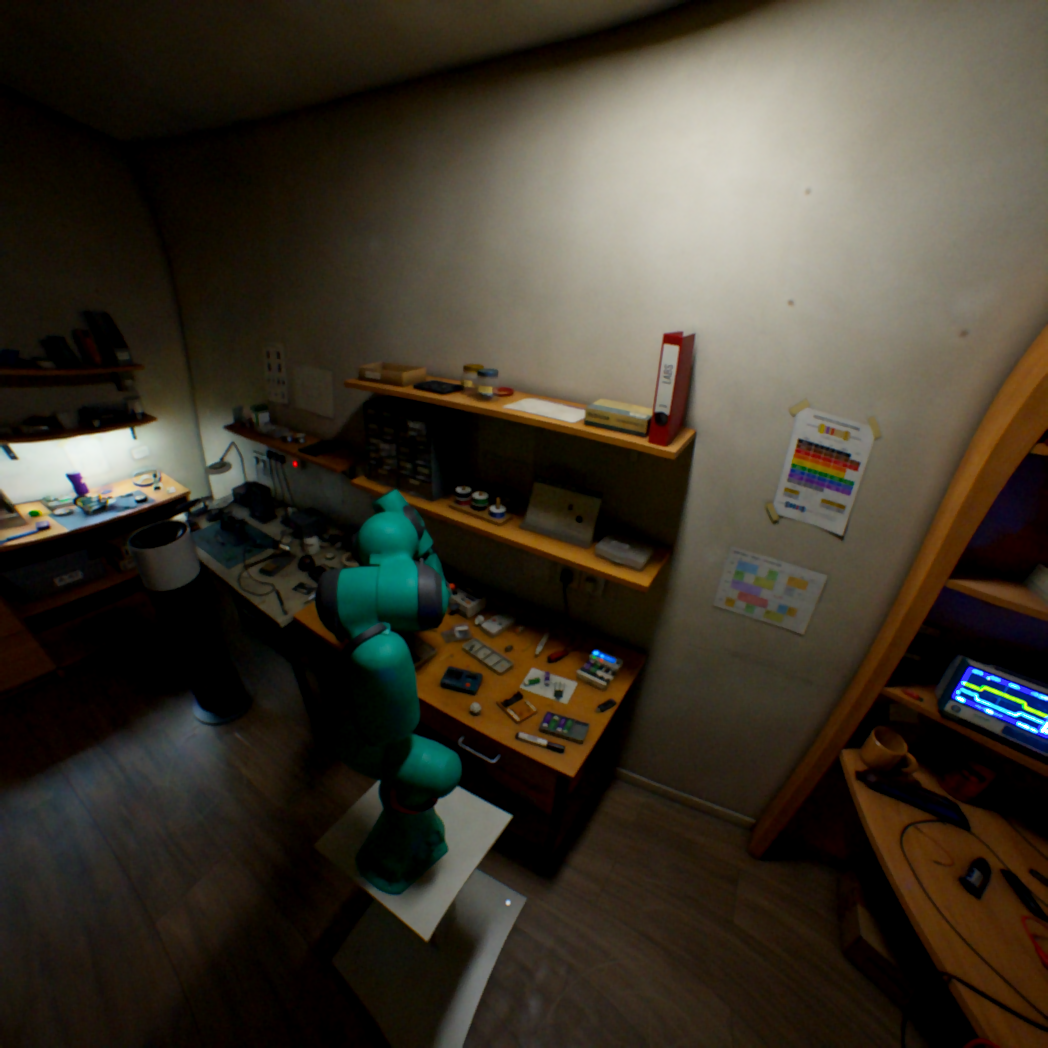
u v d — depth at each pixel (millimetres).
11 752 1699
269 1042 1097
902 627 991
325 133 1428
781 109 839
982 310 801
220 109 1512
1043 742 878
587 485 1450
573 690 1380
